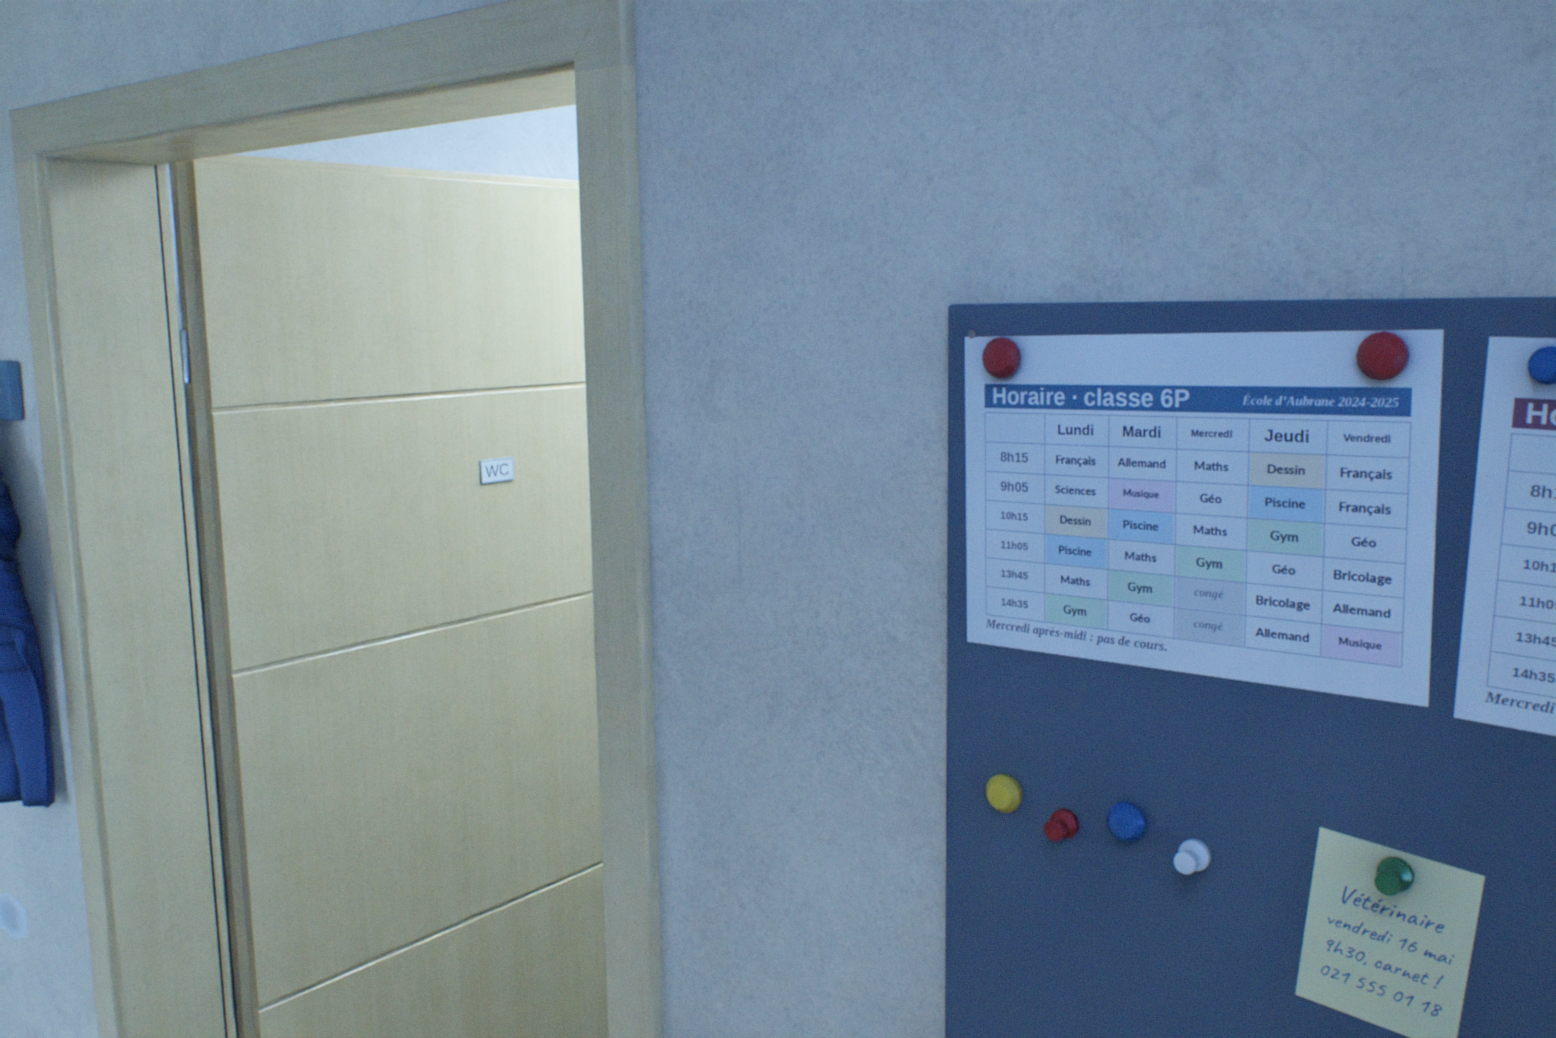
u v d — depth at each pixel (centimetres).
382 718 217.9
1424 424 75.1
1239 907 85.4
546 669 243.2
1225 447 82.2
